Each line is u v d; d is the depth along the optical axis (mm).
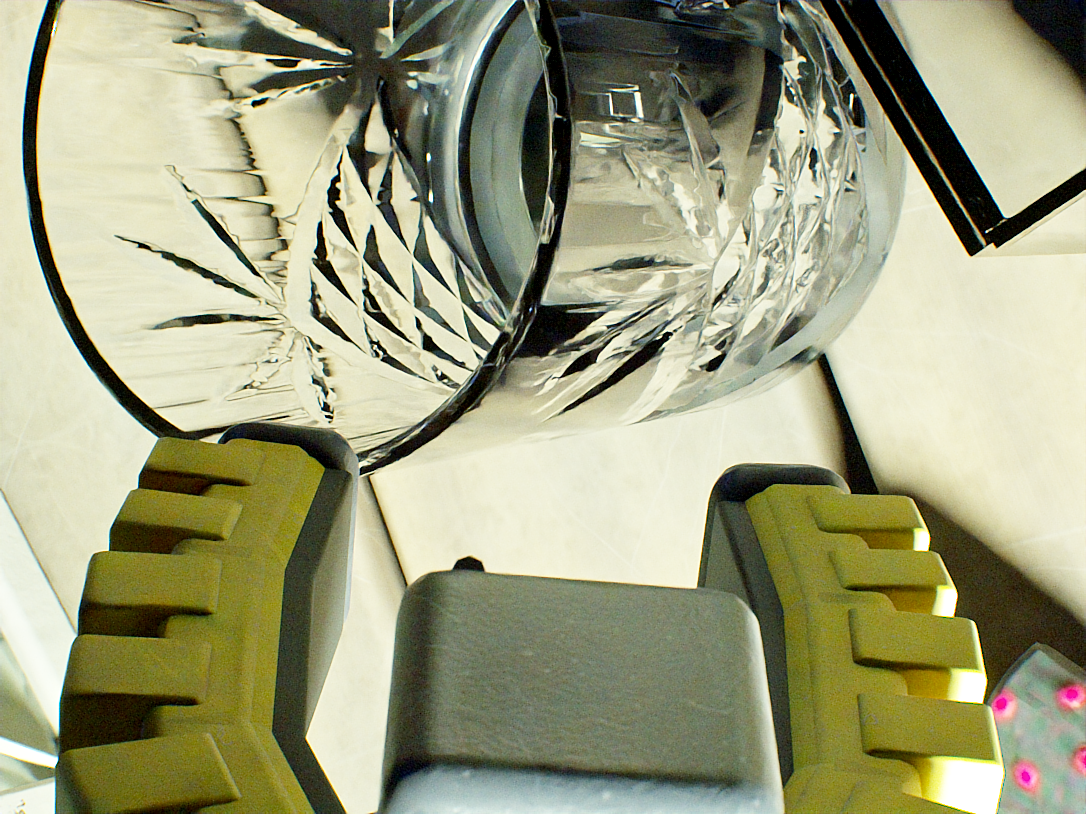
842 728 219
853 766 214
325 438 256
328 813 205
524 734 151
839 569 243
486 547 420
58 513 468
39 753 442
